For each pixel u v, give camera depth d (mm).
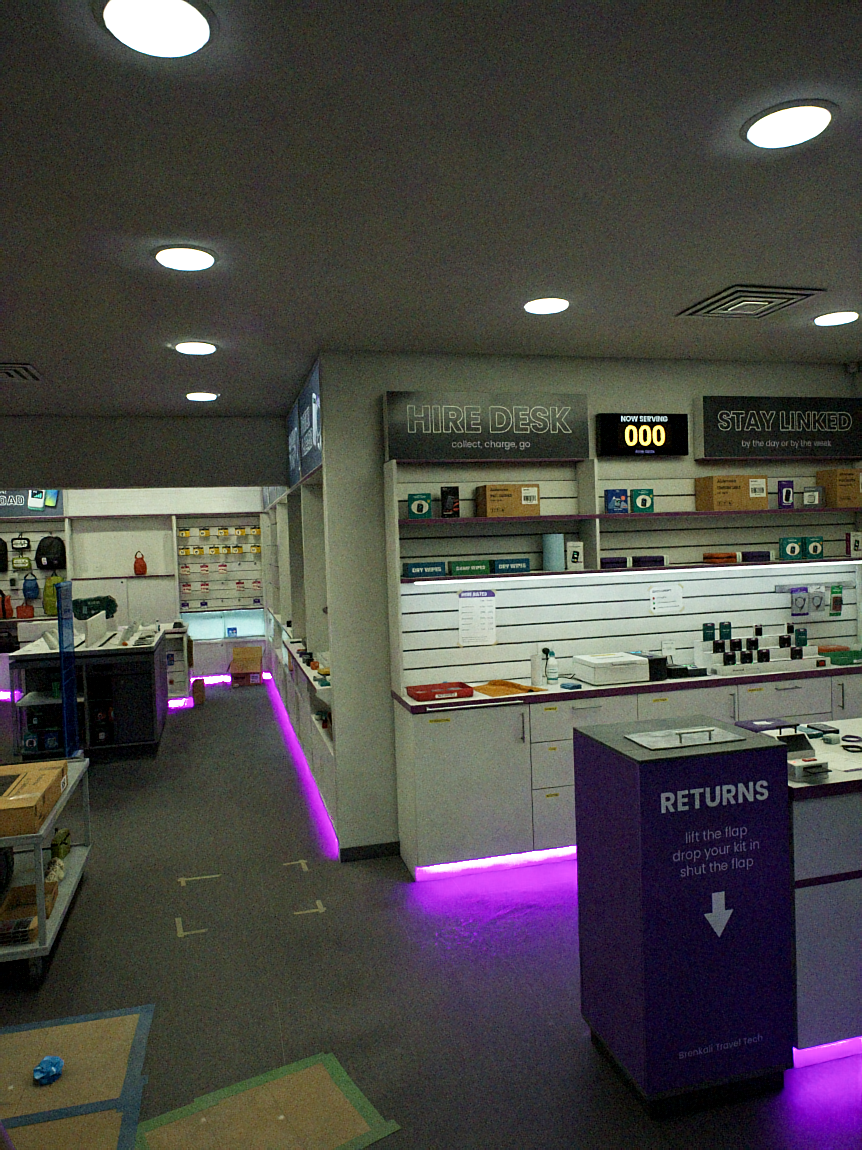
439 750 3947
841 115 1996
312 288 3206
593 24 1607
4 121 1892
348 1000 2998
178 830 4868
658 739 2474
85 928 3643
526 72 1765
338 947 3394
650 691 4226
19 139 1976
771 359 4851
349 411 4257
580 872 2688
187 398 5470
